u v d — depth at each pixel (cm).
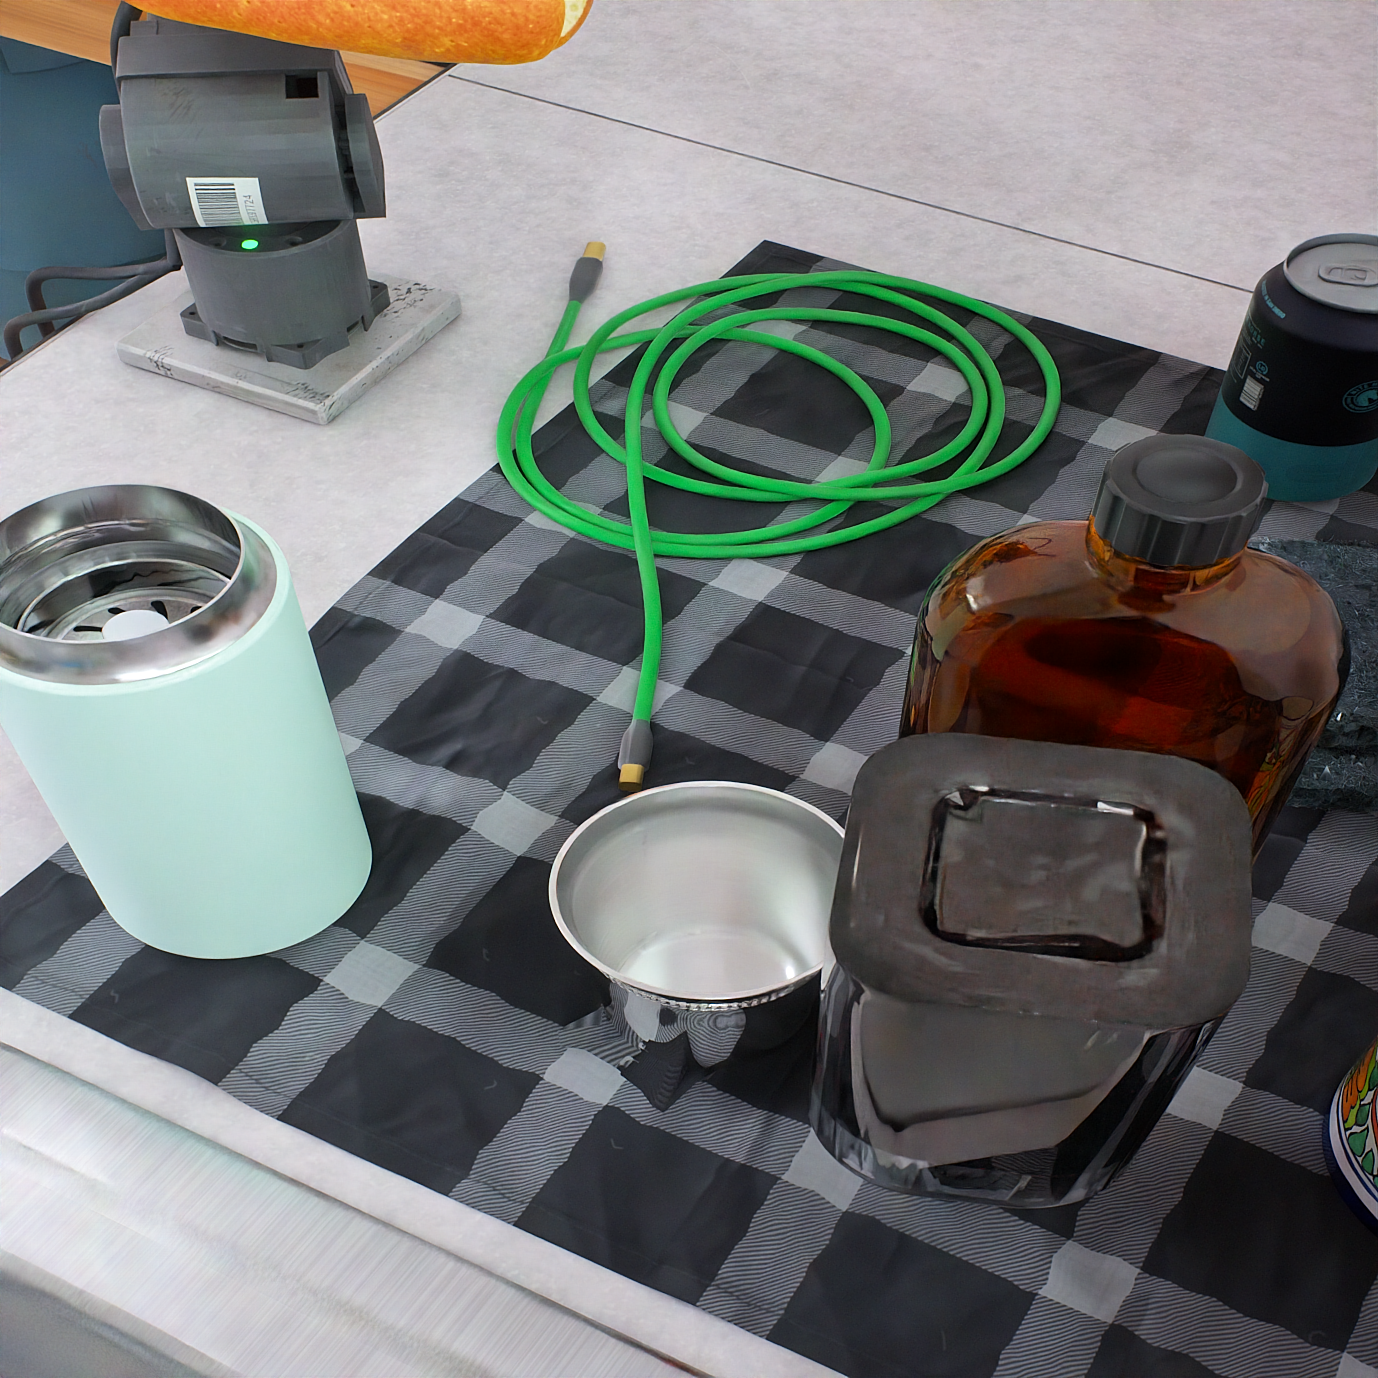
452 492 70.1
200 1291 49.6
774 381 74.2
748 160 84.4
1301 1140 52.7
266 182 63.6
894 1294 49.8
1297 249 63.7
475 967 56.0
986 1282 50.0
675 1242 50.6
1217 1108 53.3
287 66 63.3
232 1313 49.2
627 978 47.4
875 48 90.6
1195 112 87.1
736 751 61.9
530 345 75.7
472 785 60.3
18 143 162.0
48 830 59.7
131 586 49.9
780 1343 48.9
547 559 67.6
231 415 72.9
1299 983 56.1
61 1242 50.5
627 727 62.5
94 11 99.5
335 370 72.9
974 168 84.0
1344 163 84.4
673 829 52.4
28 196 165.9
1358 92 88.3
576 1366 48.1
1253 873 58.7
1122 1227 51.0
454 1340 48.5
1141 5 93.4
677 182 83.2
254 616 45.7
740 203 82.2
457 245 80.1
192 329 73.9
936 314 76.2
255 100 62.7
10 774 61.2
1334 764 58.2
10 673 44.5
